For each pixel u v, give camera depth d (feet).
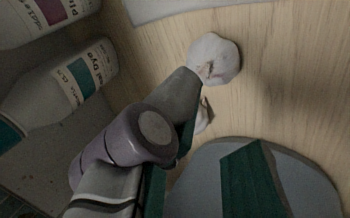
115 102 1.122
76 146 1.028
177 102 0.185
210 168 0.761
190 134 0.168
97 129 1.138
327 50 0.510
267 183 0.241
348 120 0.607
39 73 0.608
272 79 0.626
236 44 0.603
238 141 0.829
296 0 0.471
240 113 0.776
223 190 0.287
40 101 0.600
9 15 0.475
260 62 0.607
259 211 0.224
